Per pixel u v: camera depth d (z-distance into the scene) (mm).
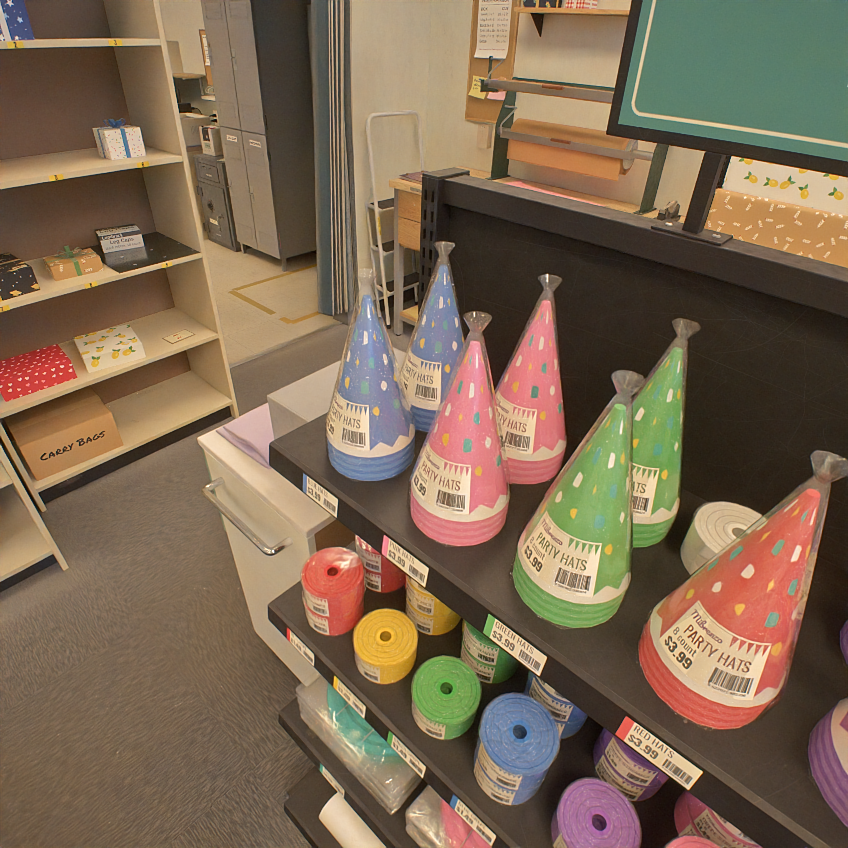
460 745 640
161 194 2070
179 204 2002
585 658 440
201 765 1327
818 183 1746
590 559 426
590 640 454
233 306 3526
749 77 432
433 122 3094
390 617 729
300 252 4080
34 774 1283
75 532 1924
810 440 523
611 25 2261
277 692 1491
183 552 1875
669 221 545
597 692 421
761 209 1850
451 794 605
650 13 459
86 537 1908
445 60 2869
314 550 975
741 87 439
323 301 3166
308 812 1131
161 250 2054
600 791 563
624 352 623
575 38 2382
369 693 688
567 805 552
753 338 520
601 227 562
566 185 2719
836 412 496
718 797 373
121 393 2435
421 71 2932
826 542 553
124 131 1748
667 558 530
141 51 1733
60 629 1610
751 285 487
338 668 714
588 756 634
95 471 2134
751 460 573
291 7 3222
